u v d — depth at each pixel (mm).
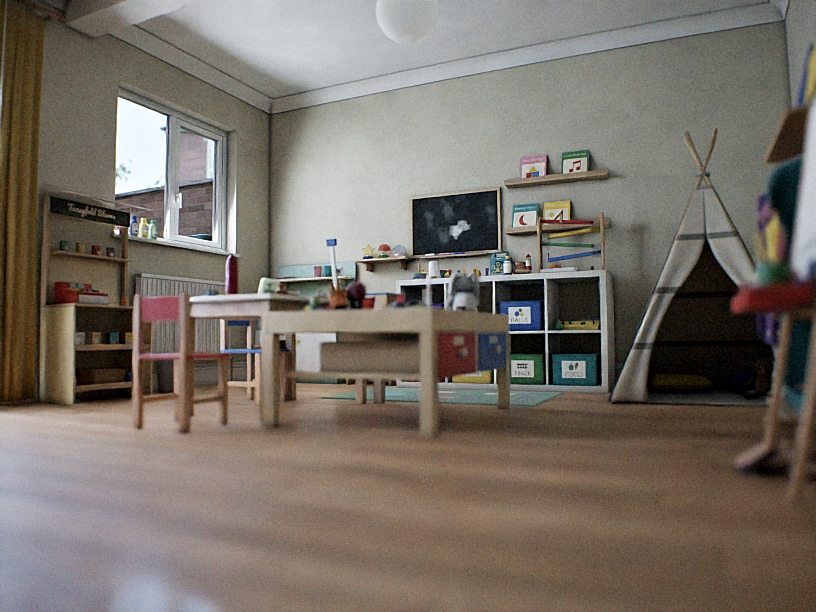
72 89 3746
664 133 4147
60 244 3560
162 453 1928
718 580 882
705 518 1185
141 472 1651
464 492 1430
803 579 867
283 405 3311
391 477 1592
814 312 1753
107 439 2192
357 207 5145
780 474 1535
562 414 2823
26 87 3339
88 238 3840
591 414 2807
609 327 3979
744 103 3940
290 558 1004
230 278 2782
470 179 4732
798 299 1292
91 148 3869
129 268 4125
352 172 5179
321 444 2095
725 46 3998
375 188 5080
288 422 2642
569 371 3971
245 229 5228
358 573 938
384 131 5066
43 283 3499
